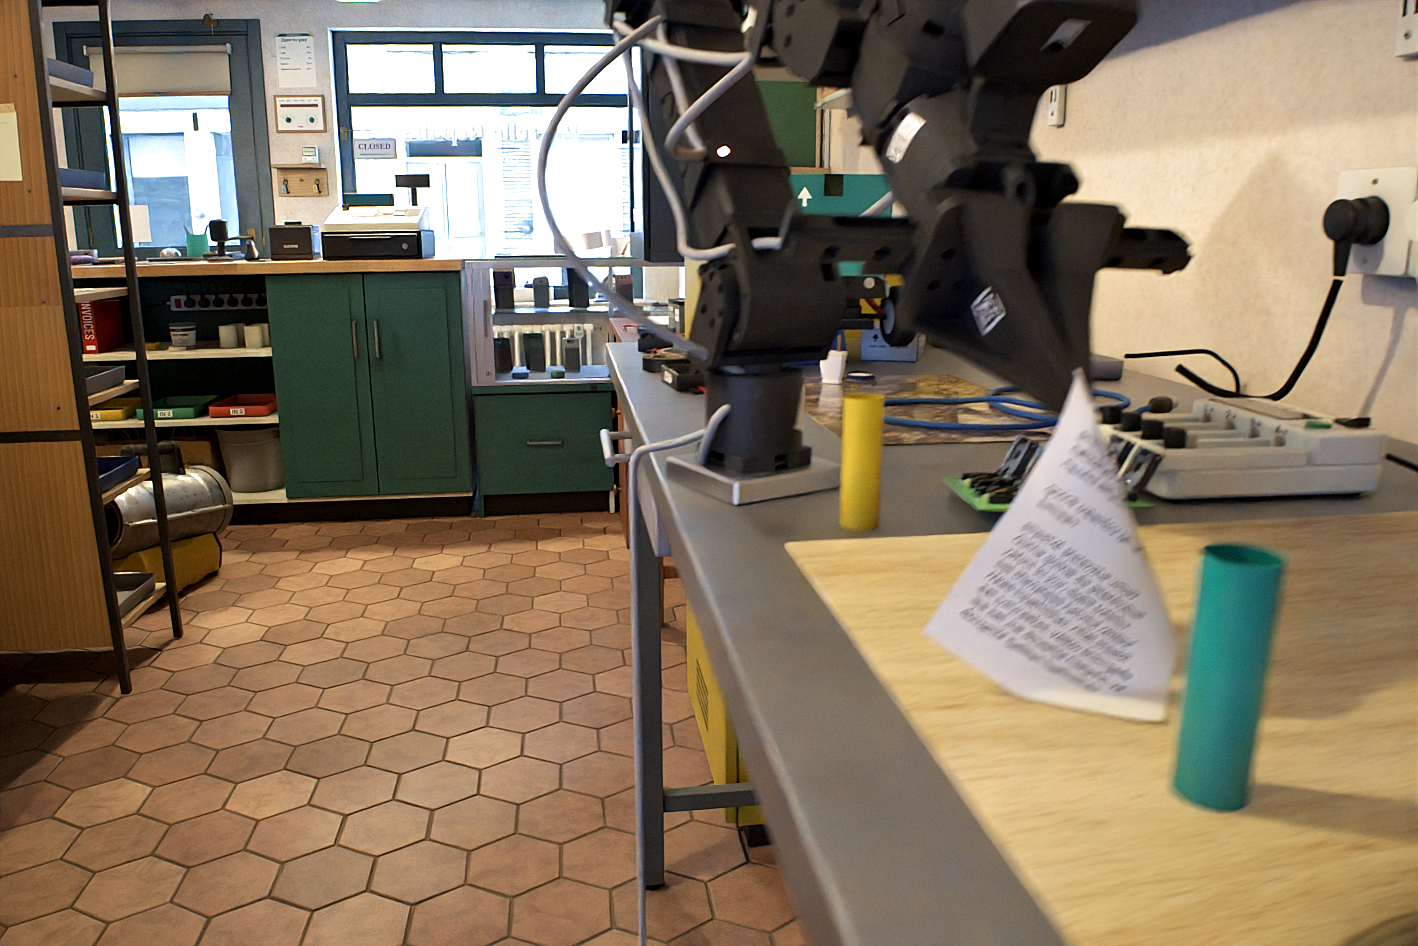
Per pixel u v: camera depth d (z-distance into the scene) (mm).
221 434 3577
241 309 3819
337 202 5448
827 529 535
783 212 586
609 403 3640
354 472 3553
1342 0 819
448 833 1745
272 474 3649
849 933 226
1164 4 1075
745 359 592
